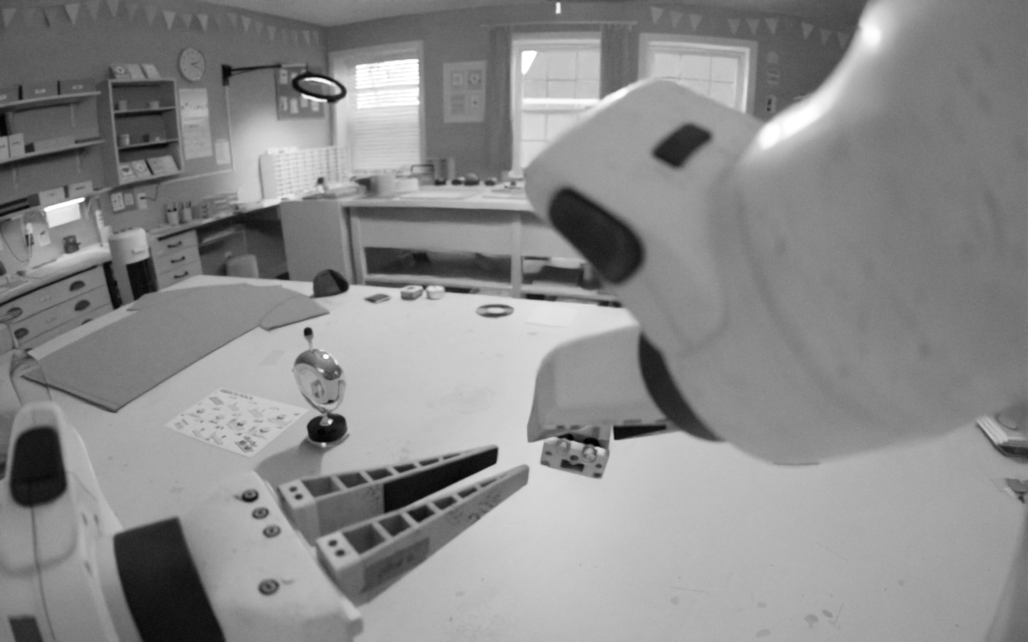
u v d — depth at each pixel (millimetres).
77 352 904
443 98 4410
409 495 261
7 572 100
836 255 75
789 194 83
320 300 1236
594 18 3813
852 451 102
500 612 426
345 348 964
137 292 1392
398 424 719
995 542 438
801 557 472
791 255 83
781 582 444
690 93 139
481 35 4087
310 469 611
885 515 516
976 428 673
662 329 122
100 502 365
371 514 246
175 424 683
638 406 174
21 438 126
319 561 194
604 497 579
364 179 2600
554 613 426
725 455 651
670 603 432
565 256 2193
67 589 111
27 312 1677
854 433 91
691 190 114
